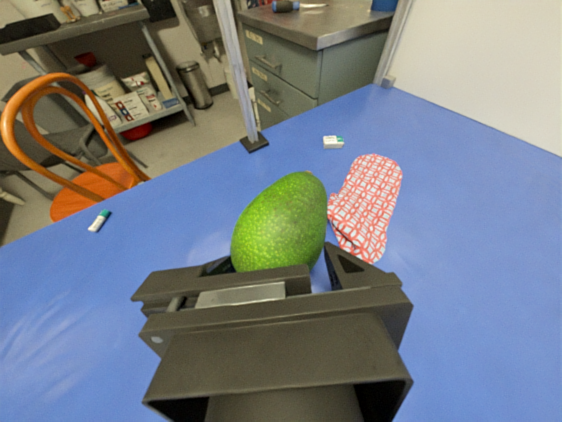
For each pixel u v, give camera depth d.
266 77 0.808
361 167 0.375
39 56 1.436
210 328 0.066
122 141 1.920
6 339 0.259
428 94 0.493
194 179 0.411
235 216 0.344
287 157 0.423
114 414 0.205
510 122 0.388
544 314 0.219
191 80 1.875
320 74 0.544
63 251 0.336
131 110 1.585
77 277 0.304
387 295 0.063
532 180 0.327
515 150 0.371
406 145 0.409
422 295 0.244
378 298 0.063
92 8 1.303
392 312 0.063
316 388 0.052
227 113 2.034
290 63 0.616
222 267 0.118
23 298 0.292
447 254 0.270
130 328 0.254
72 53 1.512
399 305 0.061
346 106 0.521
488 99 0.400
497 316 0.223
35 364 0.239
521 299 0.230
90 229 0.341
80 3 1.258
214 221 0.342
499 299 0.232
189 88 1.939
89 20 1.153
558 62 0.305
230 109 2.078
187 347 0.062
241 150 0.453
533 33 0.312
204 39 1.723
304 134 0.466
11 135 0.441
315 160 0.409
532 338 0.208
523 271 0.247
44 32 1.051
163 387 0.053
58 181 0.559
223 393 0.050
